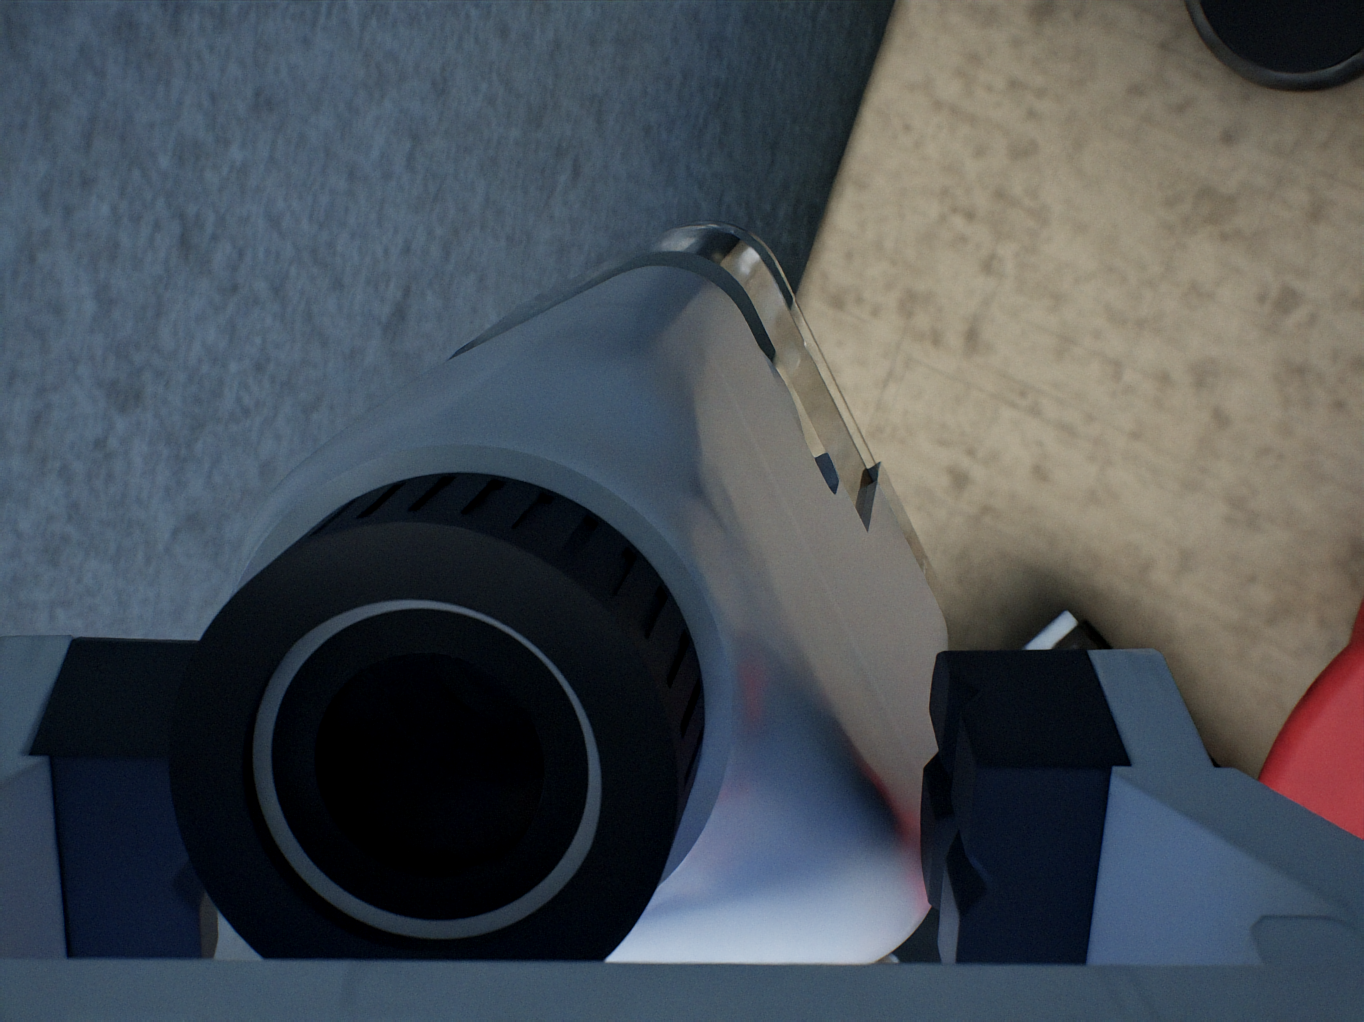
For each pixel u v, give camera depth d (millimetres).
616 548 139
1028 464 418
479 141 372
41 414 305
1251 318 393
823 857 160
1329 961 125
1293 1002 110
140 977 109
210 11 297
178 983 109
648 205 437
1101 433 410
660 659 133
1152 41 389
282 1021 106
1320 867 134
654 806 131
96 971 110
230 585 366
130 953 148
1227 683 411
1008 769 145
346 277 355
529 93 379
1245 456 399
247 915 135
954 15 403
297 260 341
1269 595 403
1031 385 414
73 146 286
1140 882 144
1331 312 386
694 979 111
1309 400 392
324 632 134
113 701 148
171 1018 106
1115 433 409
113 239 301
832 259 425
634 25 400
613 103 406
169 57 294
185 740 134
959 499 425
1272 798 141
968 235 412
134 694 149
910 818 168
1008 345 414
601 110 403
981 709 151
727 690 144
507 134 379
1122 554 414
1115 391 407
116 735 144
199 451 341
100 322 307
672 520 144
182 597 356
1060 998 110
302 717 135
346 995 108
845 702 164
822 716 156
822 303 428
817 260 427
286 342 349
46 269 292
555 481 142
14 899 142
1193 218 393
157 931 148
